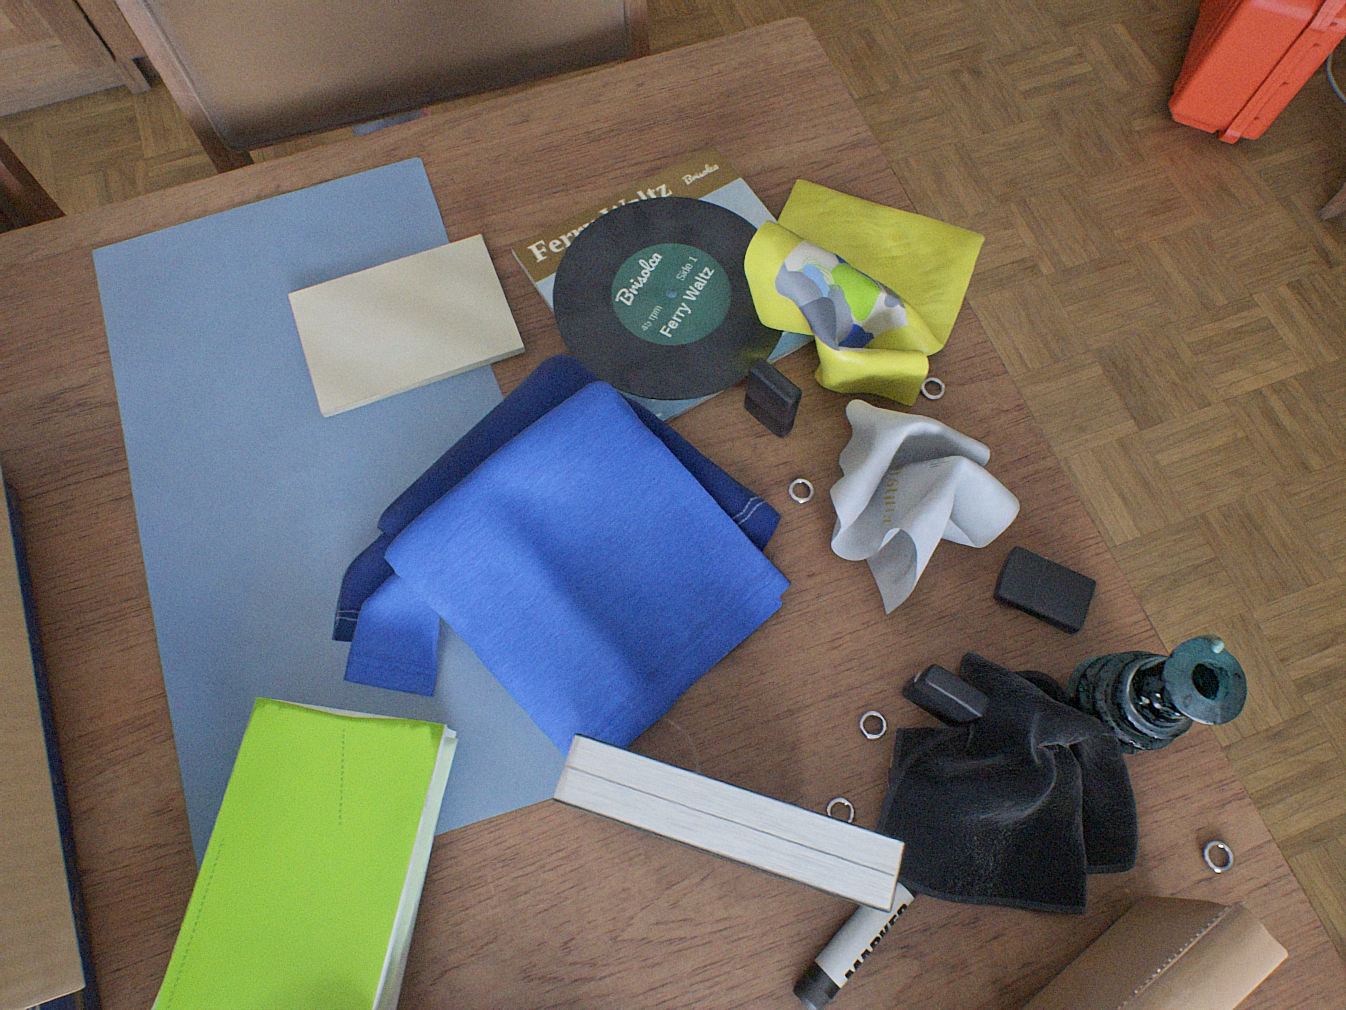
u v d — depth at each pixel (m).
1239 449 1.449
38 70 1.581
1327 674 1.320
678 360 0.637
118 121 1.679
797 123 0.727
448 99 0.811
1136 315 1.538
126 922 0.516
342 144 0.717
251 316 0.658
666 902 0.521
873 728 0.557
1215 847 0.533
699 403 0.635
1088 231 1.600
